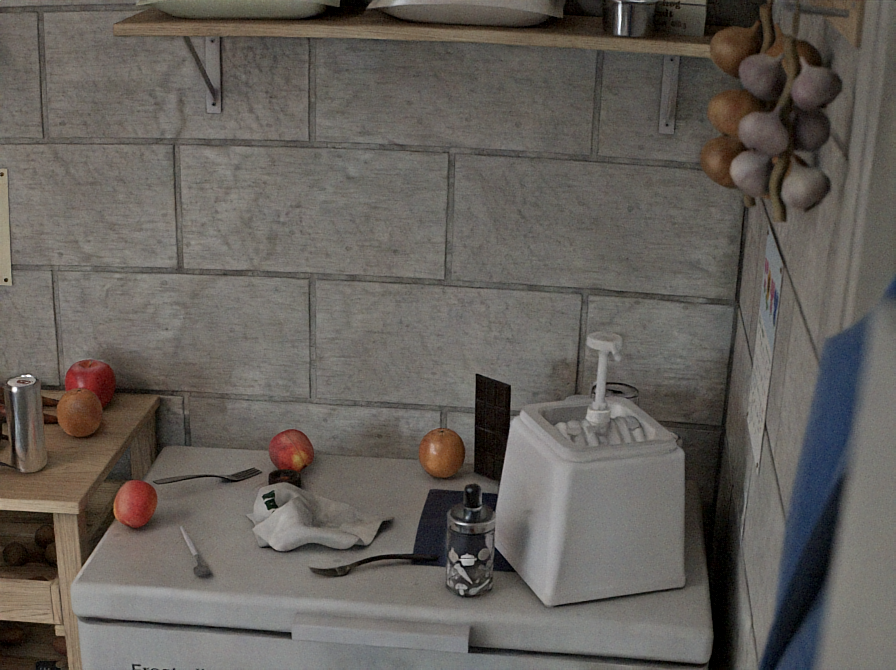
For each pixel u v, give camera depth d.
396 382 2.601
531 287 2.493
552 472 2.055
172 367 2.626
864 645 0.437
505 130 2.359
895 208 1.253
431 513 2.369
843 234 1.338
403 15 2.088
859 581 0.452
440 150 2.389
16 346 2.631
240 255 2.510
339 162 2.412
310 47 2.321
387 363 2.585
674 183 2.375
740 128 1.357
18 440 2.317
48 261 2.544
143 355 2.619
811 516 1.038
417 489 2.449
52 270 2.555
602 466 2.048
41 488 2.303
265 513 2.281
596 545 2.101
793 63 1.344
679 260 2.440
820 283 1.572
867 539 0.444
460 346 2.556
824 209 1.565
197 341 2.596
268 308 2.554
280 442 2.447
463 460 2.468
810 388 1.609
